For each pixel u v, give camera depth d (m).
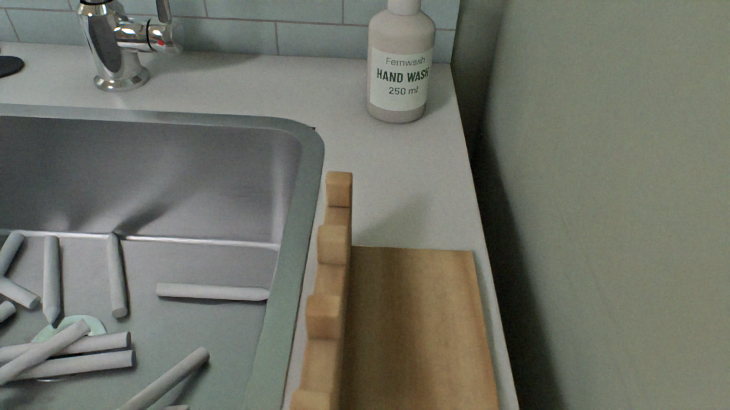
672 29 0.227
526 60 0.444
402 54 0.419
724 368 0.184
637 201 0.249
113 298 0.463
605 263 0.279
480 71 0.582
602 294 0.281
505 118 0.505
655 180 0.234
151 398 0.379
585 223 0.307
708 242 0.196
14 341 0.440
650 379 0.230
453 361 0.272
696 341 0.200
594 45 0.307
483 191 0.586
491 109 0.567
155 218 0.523
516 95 0.470
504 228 0.488
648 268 0.236
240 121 0.458
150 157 0.477
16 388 0.408
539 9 0.415
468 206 0.382
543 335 0.369
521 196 0.439
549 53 0.386
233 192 0.499
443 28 0.540
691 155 0.209
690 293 0.205
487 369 0.269
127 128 0.458
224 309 0.474
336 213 0.295
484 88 0.597
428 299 0.304
